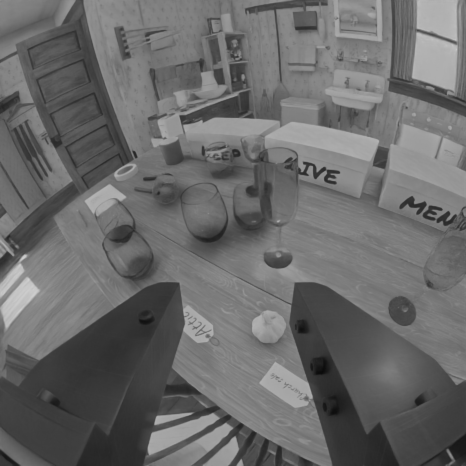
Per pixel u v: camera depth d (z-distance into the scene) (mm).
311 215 485
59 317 1170
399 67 1221
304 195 542
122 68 1322
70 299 1278
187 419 297
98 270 447
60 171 2226
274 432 207
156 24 1295
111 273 436
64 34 932
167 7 1246
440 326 250
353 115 1708
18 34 790
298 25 1446
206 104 1733
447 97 1079
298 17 1369
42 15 830
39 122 1706
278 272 388
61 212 696
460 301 265
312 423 207
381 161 1948
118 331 60
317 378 59
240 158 674
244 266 408
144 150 1894
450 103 1106
